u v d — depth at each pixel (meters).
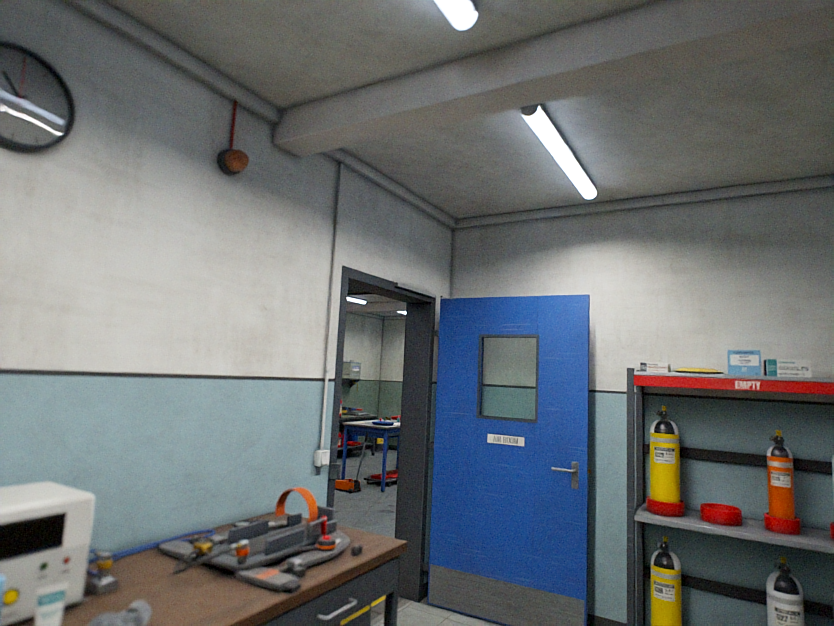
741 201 3.257
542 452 3.394
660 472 3.033
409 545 3.750
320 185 2.878
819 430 2.919
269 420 2.522
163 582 1.649
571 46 1.858
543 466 3.379
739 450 3.093
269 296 2.541
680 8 1.688
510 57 1.974
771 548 2.957
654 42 1.715
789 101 2.275
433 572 3.633
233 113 2.357
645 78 1.879
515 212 3.959
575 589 3.195
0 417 1.593
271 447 2.529
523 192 3.530
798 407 2.980
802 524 2.903
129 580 1.652
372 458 9.764
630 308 3.500
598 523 3.425
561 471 3.264
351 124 2.334
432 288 3.945
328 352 2.870
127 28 1.914
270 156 2.566
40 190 1.701
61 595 1.212
